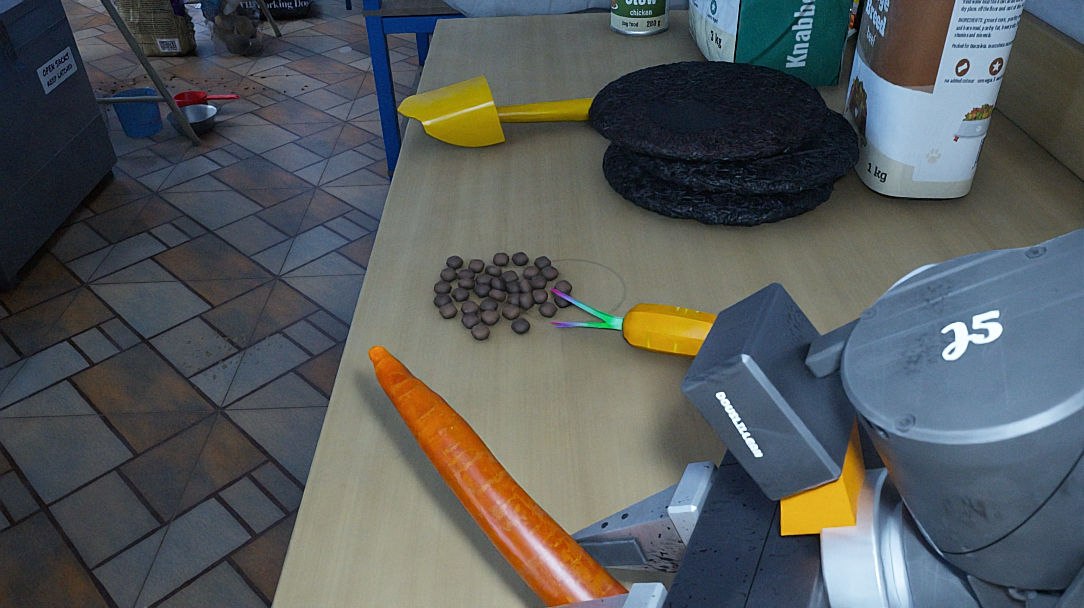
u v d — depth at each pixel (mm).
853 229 646
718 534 266
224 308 2085
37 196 2276
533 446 467
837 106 843
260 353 1931
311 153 2816
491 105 766
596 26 1082
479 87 779
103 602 1394
